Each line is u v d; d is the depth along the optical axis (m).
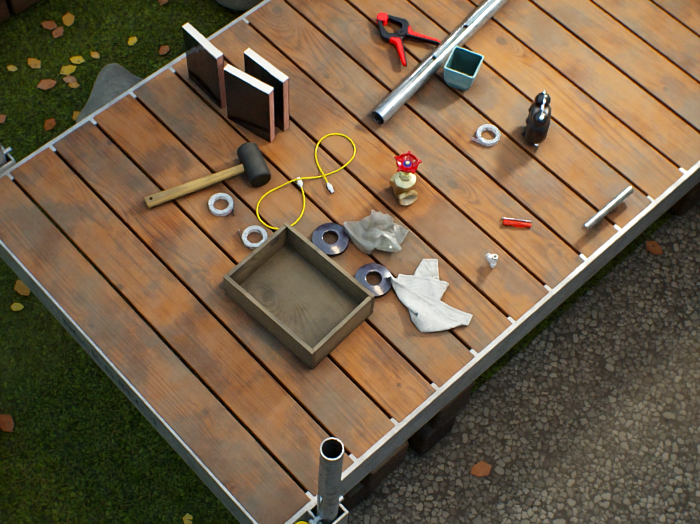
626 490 3.198
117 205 2.960
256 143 3.067
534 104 3.019
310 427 2.684
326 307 2.829
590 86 3.196
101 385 3.299
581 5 3.337
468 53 3.133
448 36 3.218
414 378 2.752
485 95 3.168
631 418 3.303
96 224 2.930
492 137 3.102
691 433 3.286
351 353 2.778
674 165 3.090
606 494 3.191
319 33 3.256
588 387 3.345
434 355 2.783
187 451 2.657
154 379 2.729
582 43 3.270
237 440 2.662
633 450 3.256
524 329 2.911
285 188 3.001
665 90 3.197
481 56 3.122
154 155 3.037
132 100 3.121
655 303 3.486
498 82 3.191
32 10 3.961
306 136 3.083
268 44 3.230
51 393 3.283
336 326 2.712
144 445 3.216
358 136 3.088
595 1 3.348
